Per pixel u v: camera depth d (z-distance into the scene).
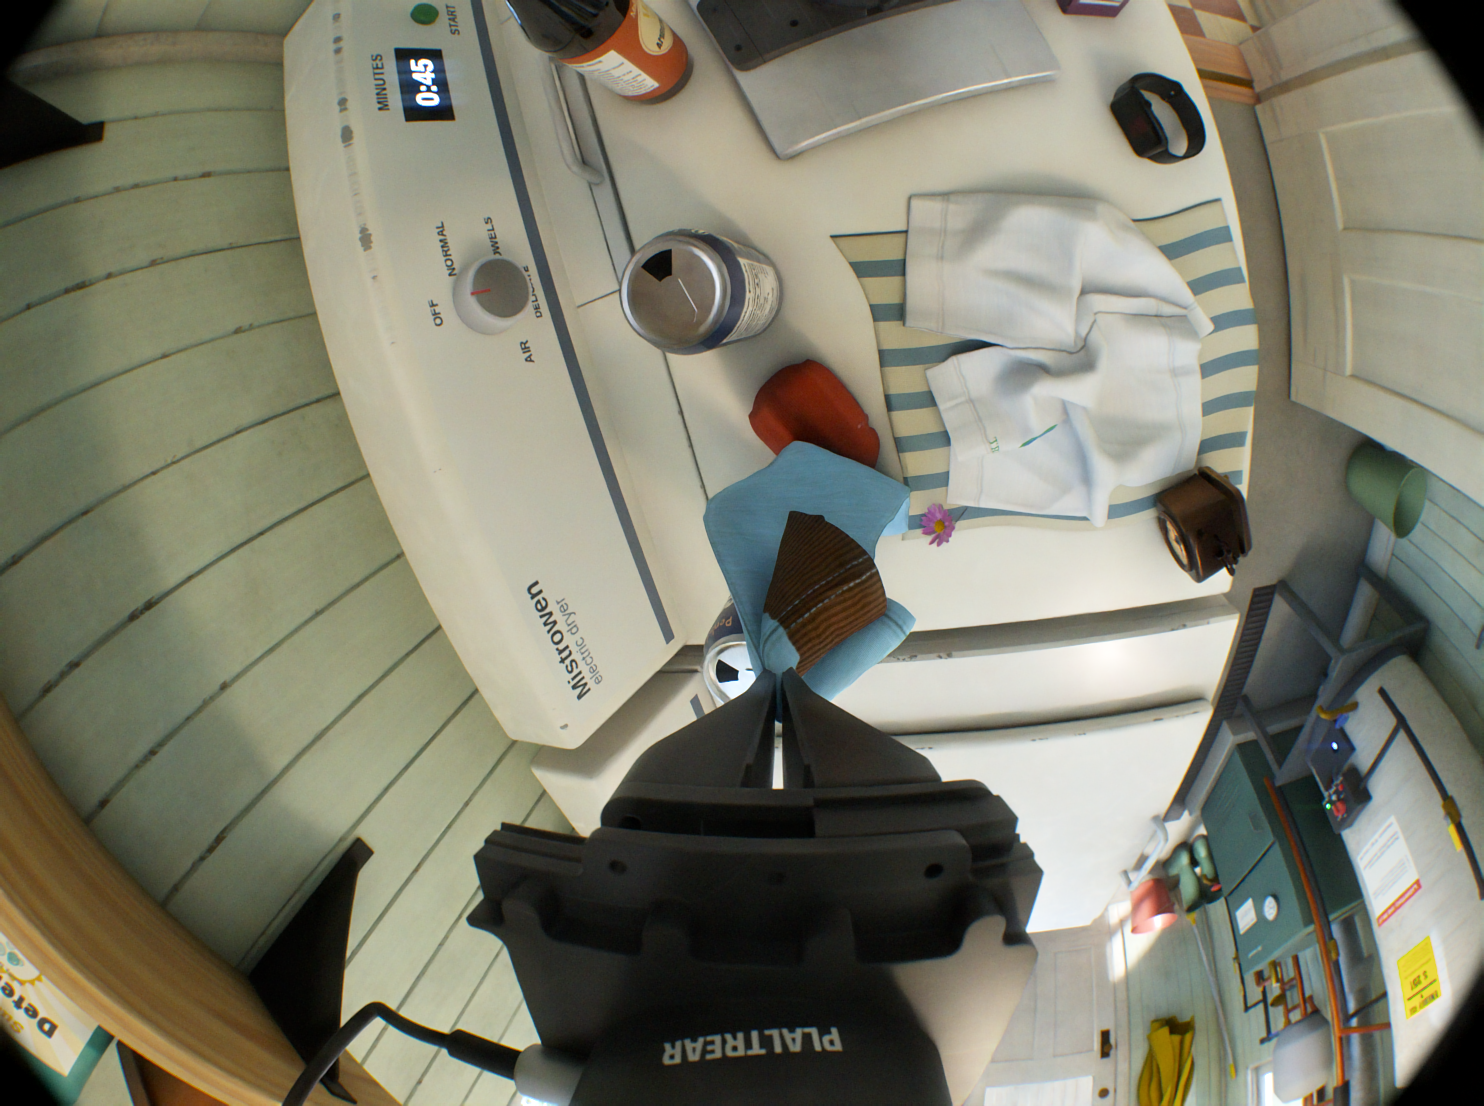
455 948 0.358
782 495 0.261
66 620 0.113
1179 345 0.210
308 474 0.320
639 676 0.423
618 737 0.424
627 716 0.449
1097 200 0.197
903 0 0.162
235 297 0.236
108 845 0.101
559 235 0.326
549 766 0.406
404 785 0.369
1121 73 0.149
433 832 0.384
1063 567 0.329
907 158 0.238
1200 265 0.193
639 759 0.081
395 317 0.240
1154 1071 0.789
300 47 0.141
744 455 0.371
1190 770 1.321
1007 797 0.422
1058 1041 1.303
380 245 0.222
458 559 0.303
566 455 0.355
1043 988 1.623
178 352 0.197
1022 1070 1.243
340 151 0.184
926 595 0.377
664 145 0.274
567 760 0.409
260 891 0.206
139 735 0.155
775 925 0.052
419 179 0.230
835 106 0.222
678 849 0.053
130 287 0.141
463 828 0.419
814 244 0.284
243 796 0.223
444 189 0.247
